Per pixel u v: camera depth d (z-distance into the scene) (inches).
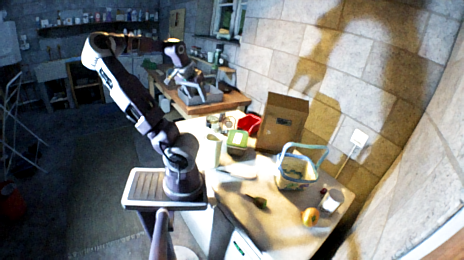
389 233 10.04
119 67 13.83
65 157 65.04
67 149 69.51
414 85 23.18
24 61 74.58
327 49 35.90
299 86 44.96
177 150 15.79
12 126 71.58
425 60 20.33
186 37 90.70
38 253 30.41
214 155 29.96
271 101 32.14
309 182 26.10
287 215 25.00
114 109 109.61
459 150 6.28
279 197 27.91
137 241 45.11
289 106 32.03
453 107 9.71
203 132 41.07
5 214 30.47
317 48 37.81
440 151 9.24
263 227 22.87
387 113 28.74
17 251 27.29
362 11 26.78
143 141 86.43
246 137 36.70
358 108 33.72
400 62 24.23
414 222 7.48
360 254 12.55
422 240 5.77
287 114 32.73
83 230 42.13
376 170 32.64
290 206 26.54
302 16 38.06
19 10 56.46
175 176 17.49
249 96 61.91
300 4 37.26
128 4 104.30
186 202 18.88
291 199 27.81
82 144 74.74
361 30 28.41
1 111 73.94
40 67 74.12
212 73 77.57
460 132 6.95
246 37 55.60
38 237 34.07
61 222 41.42
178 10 90.45
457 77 10.82
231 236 26.57
